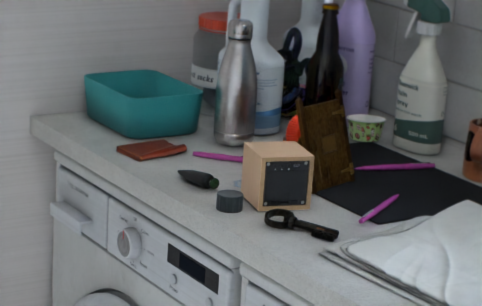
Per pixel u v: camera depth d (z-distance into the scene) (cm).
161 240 201.5
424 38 215.2
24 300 242.3
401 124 220.8
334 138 197.7
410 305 155.3
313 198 192.9
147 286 208.6
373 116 228.4
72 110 233.8
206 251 190.6
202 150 213.9
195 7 240.2
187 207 185.9
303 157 183.9
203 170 203.1
